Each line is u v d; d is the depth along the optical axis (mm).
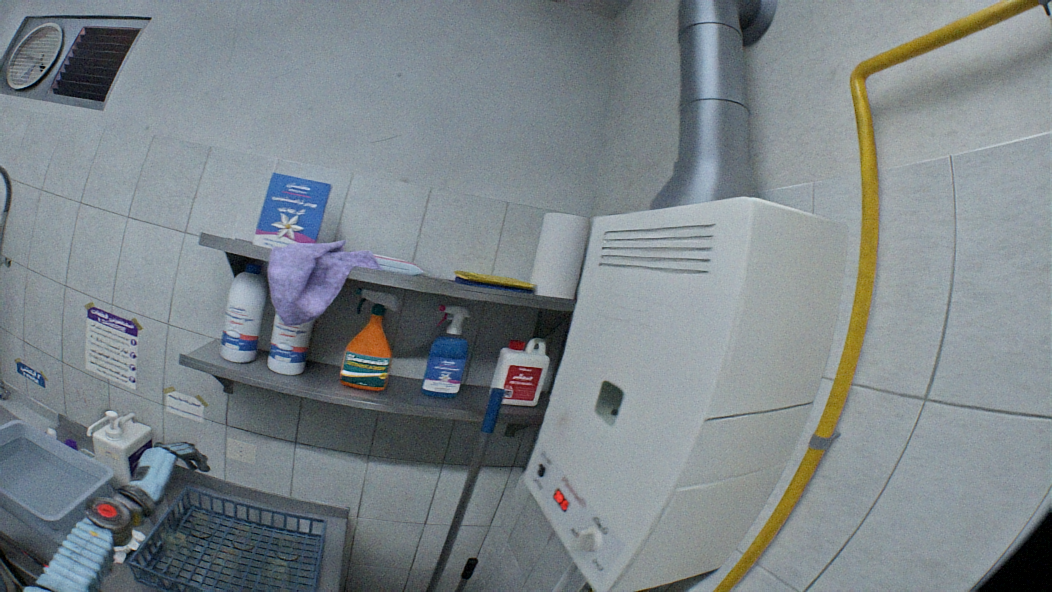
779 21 509
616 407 491
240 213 964
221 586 387
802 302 320
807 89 451
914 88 271
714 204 376
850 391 268
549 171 1117
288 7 1081
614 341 483
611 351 481
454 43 1139
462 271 970
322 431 896
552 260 907
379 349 836
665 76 873
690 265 389
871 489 167
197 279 915
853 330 270
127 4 994
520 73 1155
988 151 173
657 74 913
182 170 954
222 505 681
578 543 312
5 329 736
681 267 403
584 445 445
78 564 113
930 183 246
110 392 796
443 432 946
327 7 1099
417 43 1122
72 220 865
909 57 248
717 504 270
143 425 764
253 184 982
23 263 801
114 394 797
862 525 142
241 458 833
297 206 872
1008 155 149
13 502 240
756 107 560
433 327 995
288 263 757
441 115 1096
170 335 873
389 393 819
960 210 204
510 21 1183
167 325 877
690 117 517
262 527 677
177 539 497
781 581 164
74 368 783
